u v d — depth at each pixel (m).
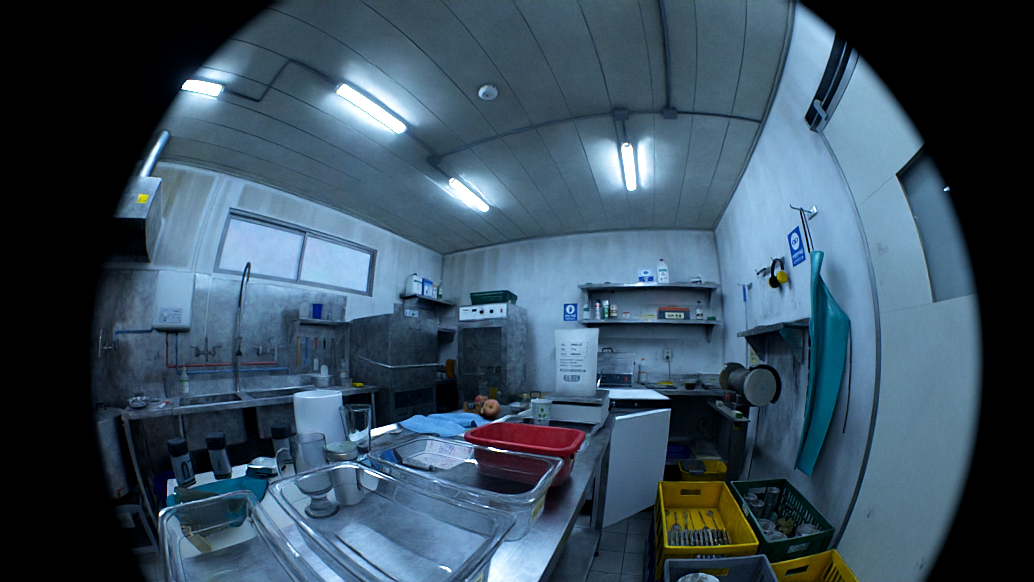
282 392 1.626
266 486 0.349
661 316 2.582
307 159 1.193
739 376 1.363
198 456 0.851
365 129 1.128
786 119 0.604
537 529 0.401
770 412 1.419
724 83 0.678
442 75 0.847
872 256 0.385
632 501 1.534
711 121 1.019
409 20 0.415
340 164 1.403
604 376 2.533
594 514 1.428
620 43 0.627
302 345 1.905
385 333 2.133
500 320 2.751
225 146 0.548
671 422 2.775
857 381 0.573
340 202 1.940
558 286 3.184
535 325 3.294
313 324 2.005
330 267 2.155
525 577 0.286
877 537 0.229
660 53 0.631
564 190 2.163
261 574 0.154
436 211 2.472
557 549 0.357
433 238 3.161
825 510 0.628
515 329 2.900
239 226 1.153
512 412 1.348
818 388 0.771
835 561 0.367
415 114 1.119
